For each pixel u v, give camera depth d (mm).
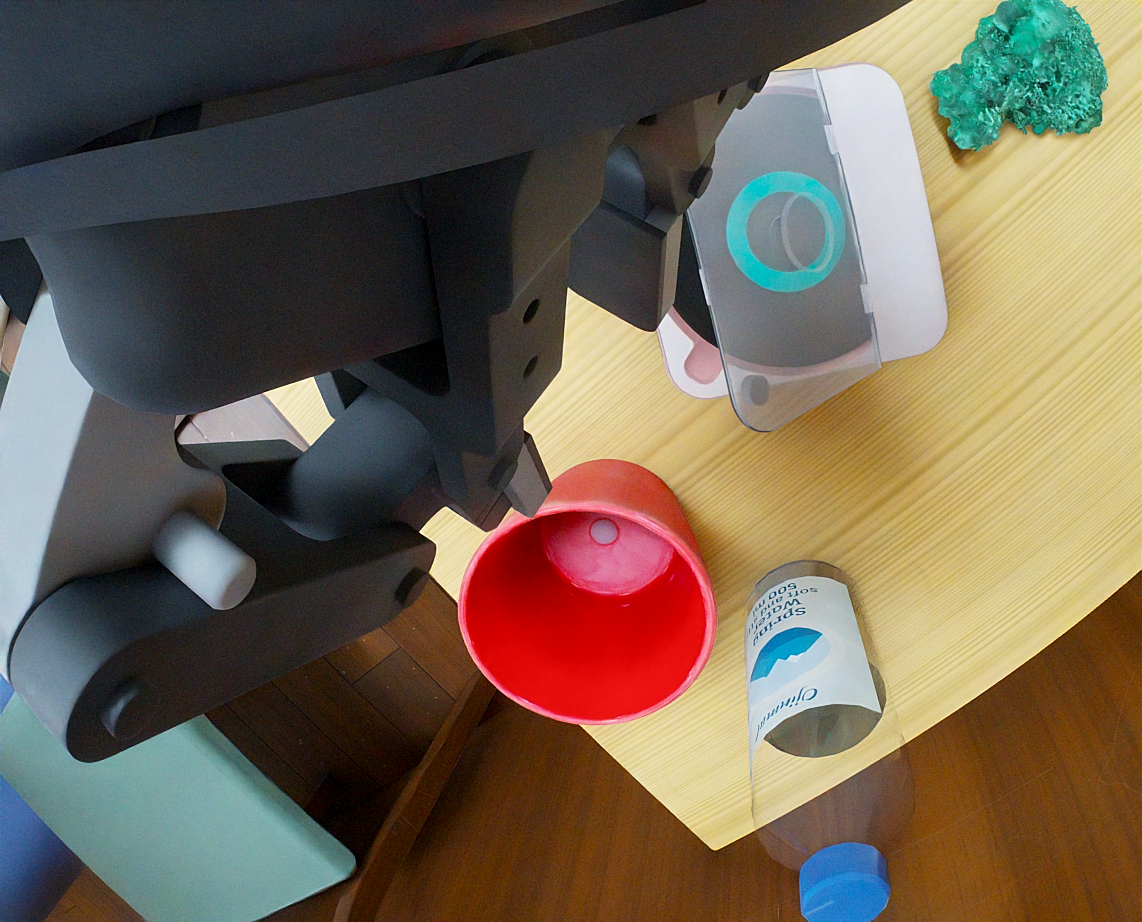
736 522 412
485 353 67
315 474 97
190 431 1101
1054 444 368
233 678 67
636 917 559
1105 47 294
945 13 310
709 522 414
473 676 1133
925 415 376
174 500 59
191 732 698
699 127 84
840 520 402
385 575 89
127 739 51
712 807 477
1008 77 293
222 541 60
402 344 67
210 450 85
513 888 719
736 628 432
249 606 63
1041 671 453
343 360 60
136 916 1628
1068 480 372
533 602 401
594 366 397
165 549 59
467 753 1110
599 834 698
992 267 347
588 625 409
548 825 778
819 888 231
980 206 338
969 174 334
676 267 139
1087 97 290
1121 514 372
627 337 390
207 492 63
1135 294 334
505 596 380
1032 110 310
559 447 414
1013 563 393
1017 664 411
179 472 58
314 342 54
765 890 488
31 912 833
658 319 149
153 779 728
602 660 385
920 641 417
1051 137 319
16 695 750
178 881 791
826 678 306
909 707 431
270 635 69
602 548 419
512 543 382
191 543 58
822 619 348
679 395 395
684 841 601
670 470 408
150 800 743
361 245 52
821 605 360
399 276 59
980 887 357
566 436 412
